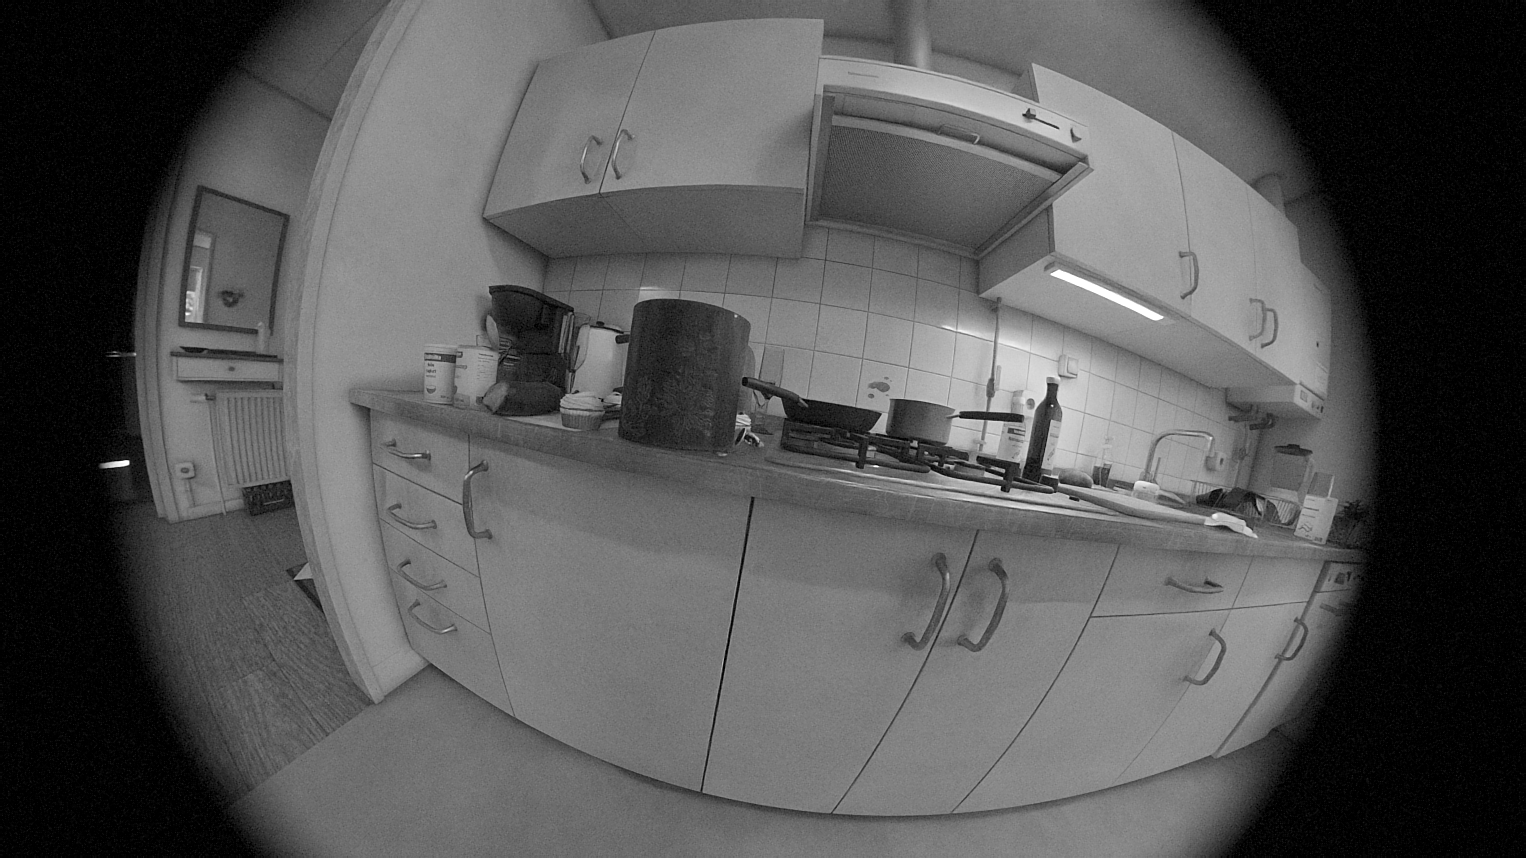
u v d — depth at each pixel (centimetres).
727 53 48.1
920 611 34.3
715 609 38.1
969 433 82.7
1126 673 29.8
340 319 37.2
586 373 69.1
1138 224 38.5
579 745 48.3
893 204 64.0
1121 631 29.5
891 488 29.3
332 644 49.9
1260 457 54.5
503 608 45.0
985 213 55.5
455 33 31.3
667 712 42.3
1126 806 29.9
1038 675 32.6
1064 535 26.5
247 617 37.8
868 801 40.1
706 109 51.3
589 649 42.7
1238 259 31.0
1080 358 73.0
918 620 34.5
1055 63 48.8
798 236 70.9
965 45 57.6
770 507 35.4
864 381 85.8
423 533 46.9
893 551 34.0
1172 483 69.2
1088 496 39.2
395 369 52.3
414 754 37.6
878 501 29.5
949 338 80.3
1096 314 58.9
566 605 42.1
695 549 37.4
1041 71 36.2
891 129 41.4
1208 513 48.7
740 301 88.0
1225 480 62.4
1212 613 25.3
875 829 43.0
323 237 28.9
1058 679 32.1
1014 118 31.7
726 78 49.4
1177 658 27.4
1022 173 39.7
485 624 46.9
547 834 34.3
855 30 64.8
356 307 39.9
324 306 33.5
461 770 39.6
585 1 54.6
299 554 71.6
